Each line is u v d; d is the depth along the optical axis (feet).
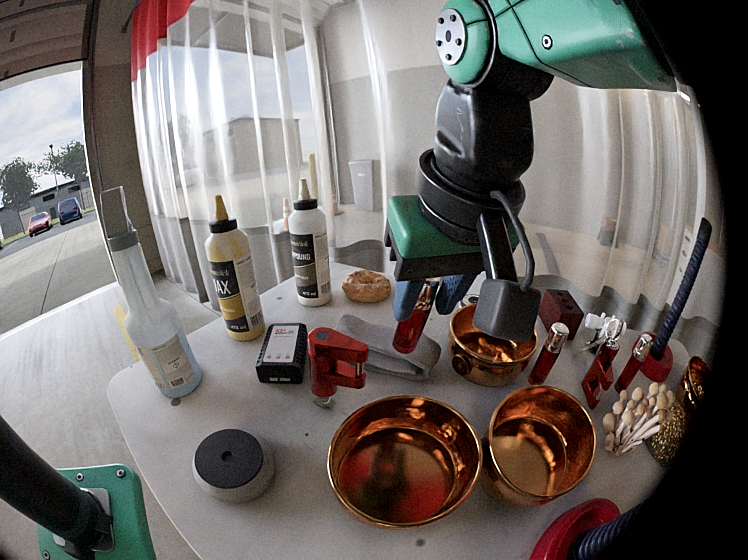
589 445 0.264
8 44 2.278
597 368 0.475
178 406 0.874
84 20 4.150
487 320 0.234
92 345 4.832
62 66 4.636
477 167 0.271
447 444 0.594
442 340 1.081
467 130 0.258
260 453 0.606
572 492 0.215
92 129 5.980
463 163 0.286
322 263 1.429
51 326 5.540
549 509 0.222
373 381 0.939
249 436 0.664
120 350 4.721
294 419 0.815
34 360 3.979
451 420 0.592
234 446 0.628
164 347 0.837
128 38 5.930
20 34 2.471
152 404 0.871
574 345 0.752
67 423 2.637
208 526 0.425
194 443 0.714
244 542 0.388
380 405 0.686
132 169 7.721
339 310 1.451
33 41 3.075
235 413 0.851
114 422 2.929
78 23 4.075
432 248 0.387
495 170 0.263
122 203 0.677
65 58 4.381
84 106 5.743
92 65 5.374
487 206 0.285
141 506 0.182
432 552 0.287
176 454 0.661
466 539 0.285
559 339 0.580
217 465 0.562
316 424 0.786
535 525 0.205
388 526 0.326
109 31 5.254
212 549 0.353
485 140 0.244
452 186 0.321
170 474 0.581
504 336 0.214
